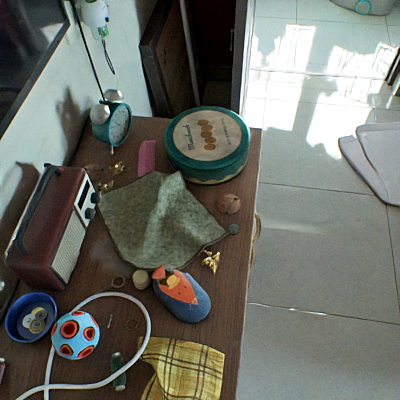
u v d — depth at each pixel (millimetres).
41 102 778
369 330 1441
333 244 1648
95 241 775
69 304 702
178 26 1705
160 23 1426
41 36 614
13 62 552
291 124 2058
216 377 624
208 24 1996
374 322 1457
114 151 911
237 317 682
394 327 1445
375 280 1551
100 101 830
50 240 652
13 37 545
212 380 619
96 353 652
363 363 1376
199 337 664
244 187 843
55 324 623
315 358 1389
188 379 614
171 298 665
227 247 761
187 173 825
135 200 825
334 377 1352
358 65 2324
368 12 2616
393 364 1371
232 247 760
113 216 803
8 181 700
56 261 654
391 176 1819
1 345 664
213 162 800
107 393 617
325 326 1453
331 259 1608
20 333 670
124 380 612
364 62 2339
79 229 738
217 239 765
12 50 547
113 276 731
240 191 837
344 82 2240
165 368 618
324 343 1418
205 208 808
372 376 1351
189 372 624
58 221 673
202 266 739
